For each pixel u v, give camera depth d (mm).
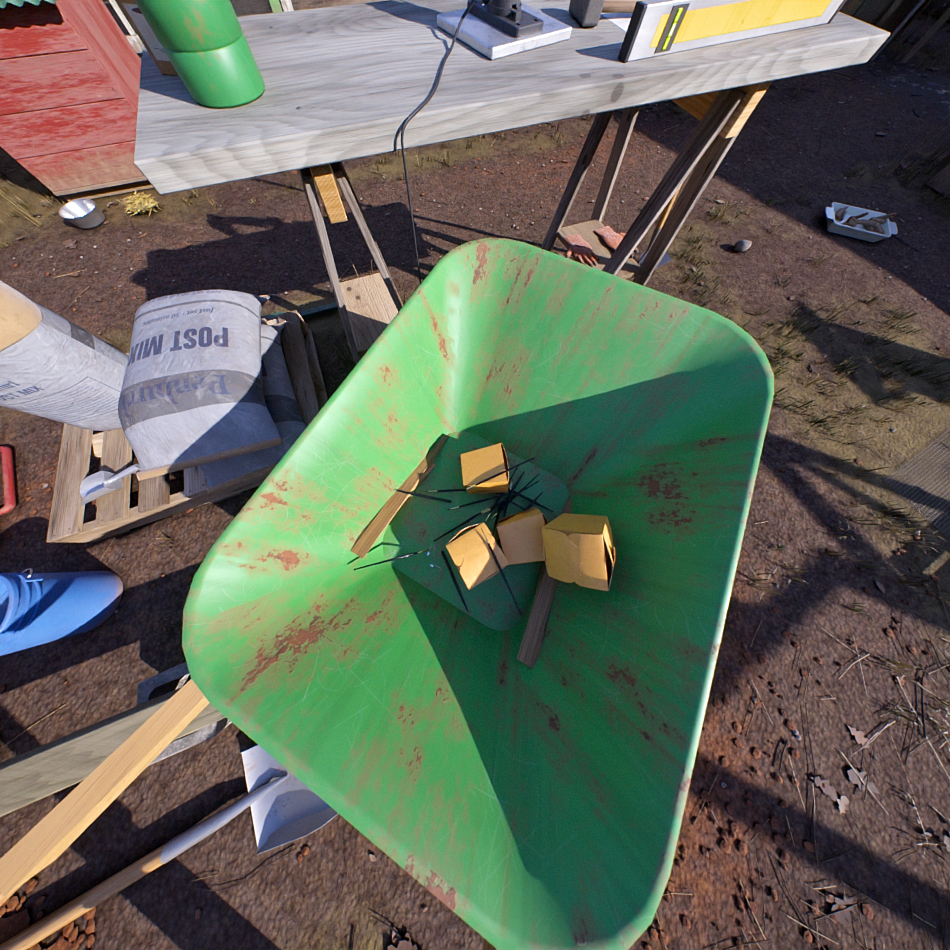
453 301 503
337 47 479
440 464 626
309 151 392
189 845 629
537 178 1677
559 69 455
